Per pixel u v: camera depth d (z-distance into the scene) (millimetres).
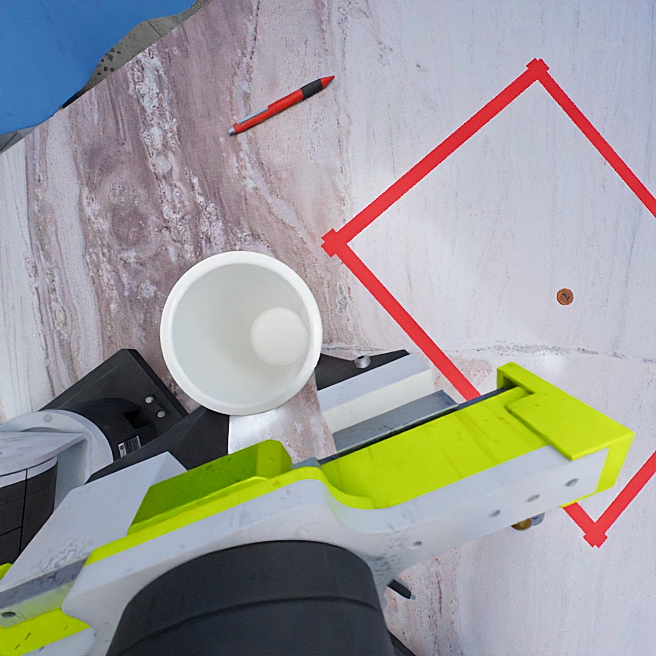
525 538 301
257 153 294
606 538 309
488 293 310
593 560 307
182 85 290
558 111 328
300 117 300
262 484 51
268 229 291
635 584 310
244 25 299
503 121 321
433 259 306
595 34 338
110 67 985
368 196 303
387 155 307
